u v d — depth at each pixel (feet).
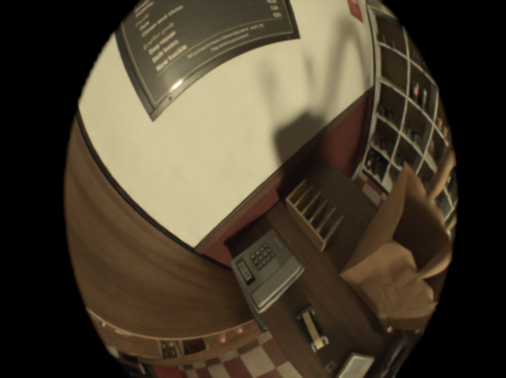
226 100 0.855
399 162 2.465
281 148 1.445
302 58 0.938
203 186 1.118
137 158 0.619
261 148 1.289
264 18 0.544
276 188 1.758
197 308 0.809
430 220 0.240
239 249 1.731
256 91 0.942
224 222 1.451
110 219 0.371
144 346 0.881
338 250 1.286
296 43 0.810
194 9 0.279
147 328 0.283
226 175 1.212
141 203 0.777
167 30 0.281
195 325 0.651
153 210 0.886
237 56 0.695
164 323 0.424
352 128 2.368
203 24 0.402
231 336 1.462
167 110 0.631
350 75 1.423
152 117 0.550
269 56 0.804
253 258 1.419
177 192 0.979
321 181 1.821
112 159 0.443
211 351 1.333
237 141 1.100
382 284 0.511
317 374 0.595
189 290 0.872
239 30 0.551
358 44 1.060
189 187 1.034
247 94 0.918
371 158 3.781
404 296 0.271
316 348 0.772
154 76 0.428
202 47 0.514
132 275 0.400
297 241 1.531
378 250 0.450
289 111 1.234
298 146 1.594
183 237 1.241
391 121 2.213
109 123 0.315
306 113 1.376
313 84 1.191
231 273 2.003
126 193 0.637
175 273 0.836
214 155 1.039
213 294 1.167
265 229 1.758
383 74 1.845
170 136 0.736
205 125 0.866
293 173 1.816
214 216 1.372
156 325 0.358
